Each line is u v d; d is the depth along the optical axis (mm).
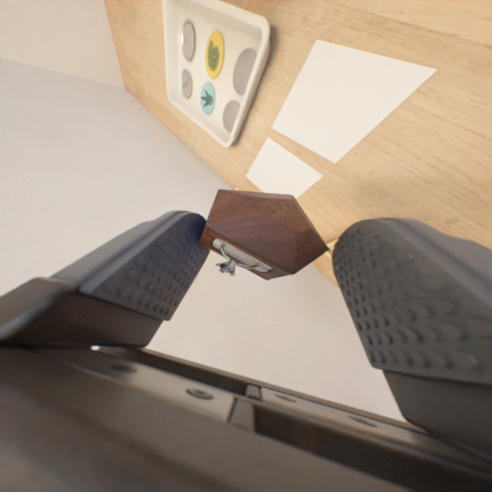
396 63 138
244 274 256
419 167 158
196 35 268
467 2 107
